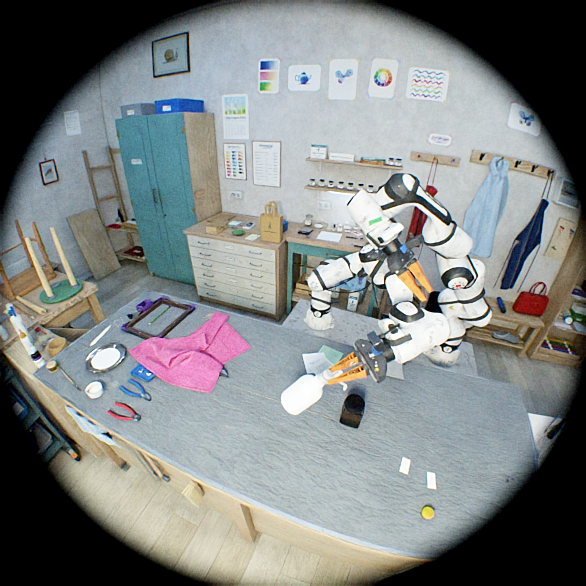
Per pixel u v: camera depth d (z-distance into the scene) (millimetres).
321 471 760
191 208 2651
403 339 695
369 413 931
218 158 2792
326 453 807
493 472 729
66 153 2692
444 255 945
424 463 775
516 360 2344
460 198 2194
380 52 1844
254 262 2444
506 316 2232
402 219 2468
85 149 2906
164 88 2567
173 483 1219
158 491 1390
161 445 799
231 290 2729
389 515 652
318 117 2266
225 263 2579
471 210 2106
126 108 2360
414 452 807
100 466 1461
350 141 2282
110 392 950
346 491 711
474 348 2490
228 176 2853
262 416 911
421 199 750
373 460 788
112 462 1442
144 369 1053
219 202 3019
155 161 2511
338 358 1153
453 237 849
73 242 3079
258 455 795
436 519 632
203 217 2808
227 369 1082
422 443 832
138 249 3747
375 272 1107
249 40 2090
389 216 816
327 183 2543
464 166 2059
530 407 1888
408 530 615
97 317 1851
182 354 1080
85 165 2952
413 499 685
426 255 2555
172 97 2594
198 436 836
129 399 933
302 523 639
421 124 2020
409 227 2364
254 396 979
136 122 2354
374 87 1996
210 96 2470
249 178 2791
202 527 1255
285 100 2279
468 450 802
